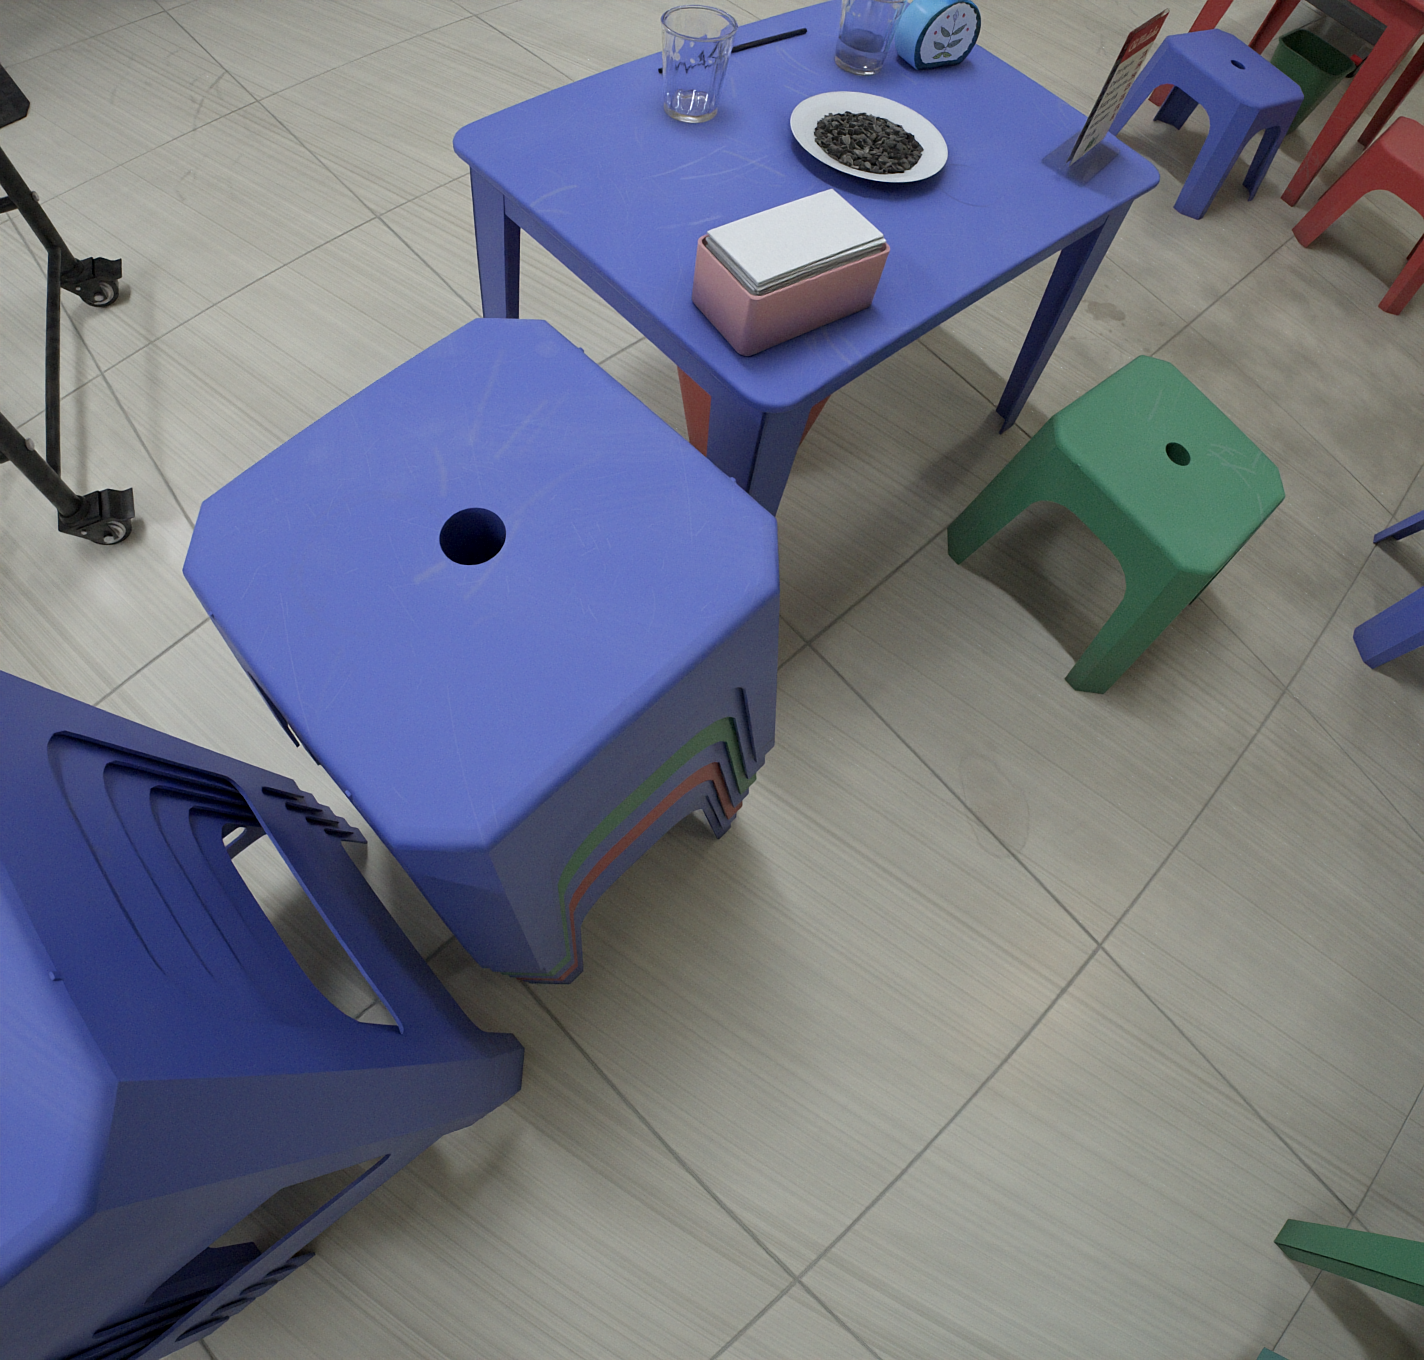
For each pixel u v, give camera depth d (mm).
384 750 366
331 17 1475
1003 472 1002
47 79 1317
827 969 896
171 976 313
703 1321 738
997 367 1270
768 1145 817
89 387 1053
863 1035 873
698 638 407
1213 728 1074
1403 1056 927
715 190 682
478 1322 709
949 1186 819
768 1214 789
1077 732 1044
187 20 1433
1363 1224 839
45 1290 225
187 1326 437
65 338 1081
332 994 814
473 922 465
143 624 934
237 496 404
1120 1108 870
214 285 1150
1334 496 1285
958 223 708
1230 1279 802
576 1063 825
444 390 444
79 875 289
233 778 553
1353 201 1452
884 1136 834
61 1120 214
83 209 1189
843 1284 768
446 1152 772
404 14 1498
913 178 701
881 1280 773
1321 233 1621
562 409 448
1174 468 896
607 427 447
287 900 843
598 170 676
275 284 1163
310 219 1225
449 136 1340
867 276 604
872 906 928
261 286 1159
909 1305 765
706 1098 828
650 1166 794
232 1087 292
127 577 953
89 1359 366
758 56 783
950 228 704
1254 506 894
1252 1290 798
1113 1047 896
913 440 1187
